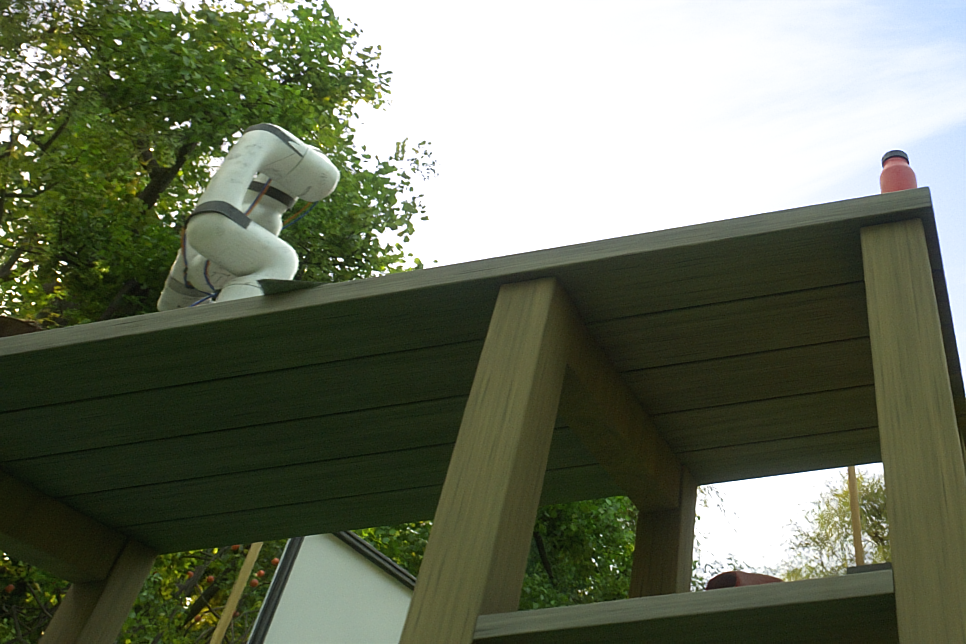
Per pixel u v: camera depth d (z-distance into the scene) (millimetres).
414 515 1423
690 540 1293
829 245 982
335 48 18181
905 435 773
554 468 1328
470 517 802
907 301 875
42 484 1307
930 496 729
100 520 1396
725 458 1324
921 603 671
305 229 14207
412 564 11791
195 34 14378
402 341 1083
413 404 1187
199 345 1074
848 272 1017
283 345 1080
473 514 803
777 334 1100
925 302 870
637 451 1163
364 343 1083
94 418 1183
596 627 712
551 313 972
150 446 1240
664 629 721
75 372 1105
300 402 1173
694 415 1232
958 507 718
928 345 834
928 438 766
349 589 3129
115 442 1229
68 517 1352
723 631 729
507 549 799
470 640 722
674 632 727
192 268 1496
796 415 1242
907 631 659
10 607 7373
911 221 949
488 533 787
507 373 912
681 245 976
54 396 1142
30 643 11228
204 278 1496
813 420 1253
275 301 1046
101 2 14313
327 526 1440
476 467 839
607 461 1172
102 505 1361
